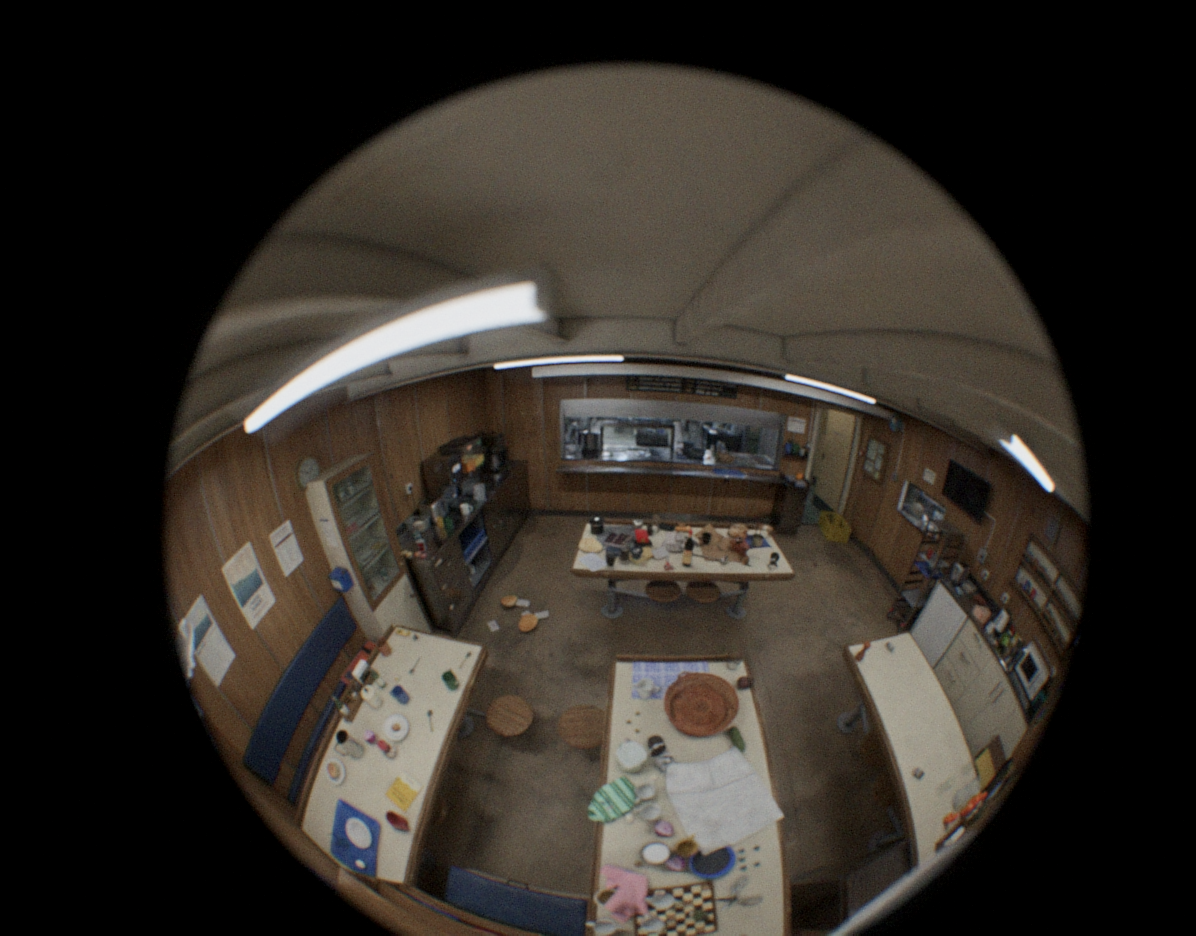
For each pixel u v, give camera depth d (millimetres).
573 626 2855
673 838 758
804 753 1584
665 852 628
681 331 1195
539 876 858
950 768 512
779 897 373
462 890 466
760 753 1085
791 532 4453
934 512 3862
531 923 385
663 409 4076
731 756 1092
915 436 2652
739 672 1539
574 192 239
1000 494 1254
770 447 4843
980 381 268
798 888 456
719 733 1216
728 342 1399
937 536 2347
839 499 4607
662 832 757
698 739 1197
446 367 1479
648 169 182
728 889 486
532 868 905
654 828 807
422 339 368
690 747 1162
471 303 321
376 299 240
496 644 2577
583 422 7494
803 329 1048
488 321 357
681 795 940
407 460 2462
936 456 2294
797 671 2295
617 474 4516
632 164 171
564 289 818
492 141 82
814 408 3854
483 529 3220
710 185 204
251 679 515
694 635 2772
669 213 309
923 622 2049
